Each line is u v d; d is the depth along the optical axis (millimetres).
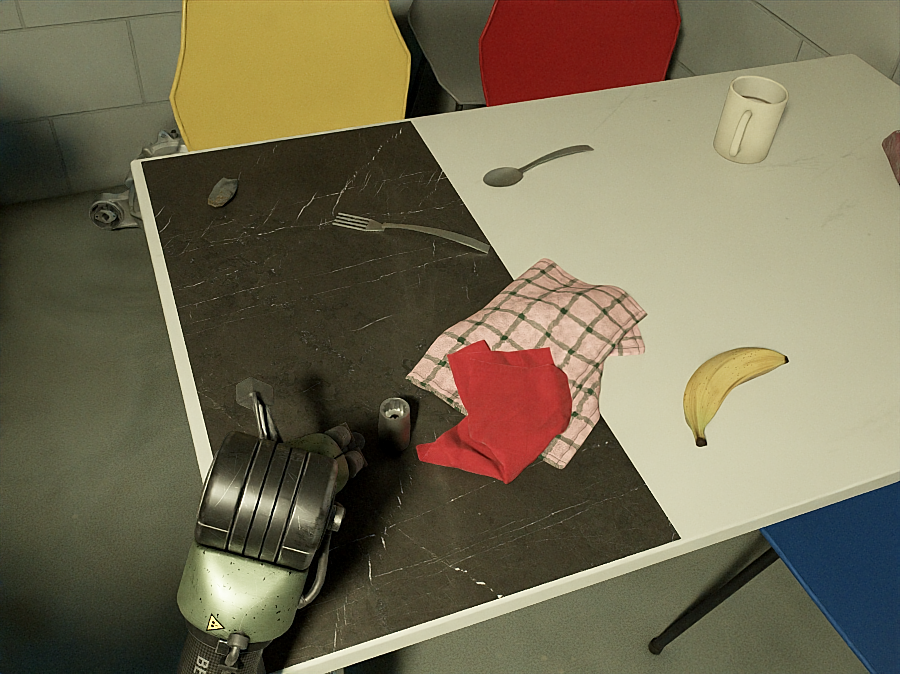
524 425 842
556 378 894
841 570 1090
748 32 1807
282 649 698
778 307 1027
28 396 1812
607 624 1525
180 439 1756
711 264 1076
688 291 1038
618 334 944
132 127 2241
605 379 929
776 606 1567
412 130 1252
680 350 967
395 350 941
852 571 1093
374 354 935
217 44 1421
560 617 1529
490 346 920
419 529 785
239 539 525
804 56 1676
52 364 1878
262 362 917
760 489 838
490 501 810
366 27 1513
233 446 532
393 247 1063
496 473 818
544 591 755
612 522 801
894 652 1014
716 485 839
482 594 743
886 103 1391
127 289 2057
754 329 998
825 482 849
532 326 936
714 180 1207
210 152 1185
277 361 919
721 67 1912
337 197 1128
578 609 1542
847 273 1079
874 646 1014
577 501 816
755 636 1524
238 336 942
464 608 733
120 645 1448
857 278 1074
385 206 1121
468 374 895
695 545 805
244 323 957
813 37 1644
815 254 1103
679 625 1408
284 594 542
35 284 2052
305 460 550
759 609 1561
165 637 1462
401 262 1044
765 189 1199
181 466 1710
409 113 2361
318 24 1486
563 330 938
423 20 2090
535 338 933
